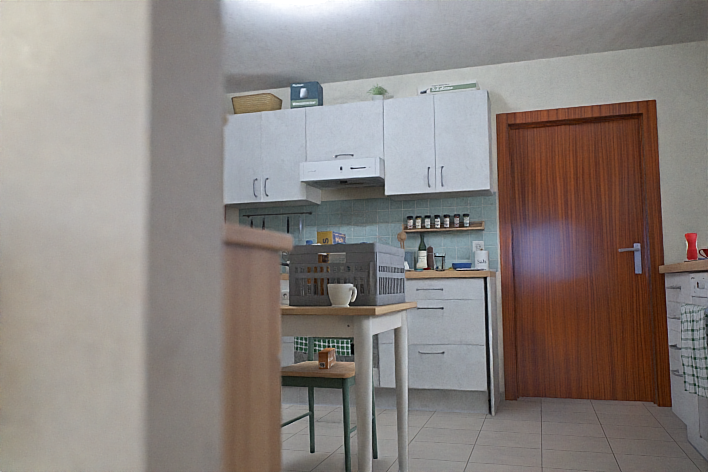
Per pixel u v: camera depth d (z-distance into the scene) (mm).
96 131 490
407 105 4524
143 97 480
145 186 474
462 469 2827
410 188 4473
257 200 4812
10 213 509
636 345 4379
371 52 4418
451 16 3844
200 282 545
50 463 480
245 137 4881
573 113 4497
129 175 479
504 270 4556
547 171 4634
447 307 4093
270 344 960
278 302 1001
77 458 474
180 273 515
